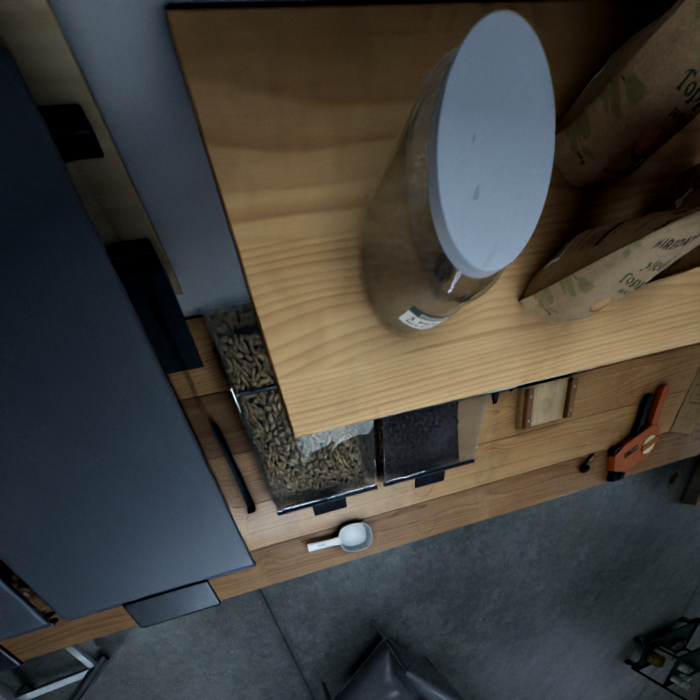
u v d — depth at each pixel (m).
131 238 0.381
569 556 2.576
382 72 0.249
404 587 2.227
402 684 2.146
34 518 0.290
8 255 0.211
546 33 0.264
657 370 1.118
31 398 0.250
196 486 0.316
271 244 0.280
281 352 0.321
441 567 2.232
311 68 0.239
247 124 0.243
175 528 0.330
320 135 0.257
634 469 1.330
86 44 0.223
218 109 0.236
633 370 1.090
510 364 0.394
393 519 1.115
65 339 0.239
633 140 0.272
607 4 0.265
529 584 2.610
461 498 1.153
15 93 0.183
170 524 0.327
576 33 0.269
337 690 2.588
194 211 0.400
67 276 0.223
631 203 0.344
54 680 1.718
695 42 0.215
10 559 0.301
